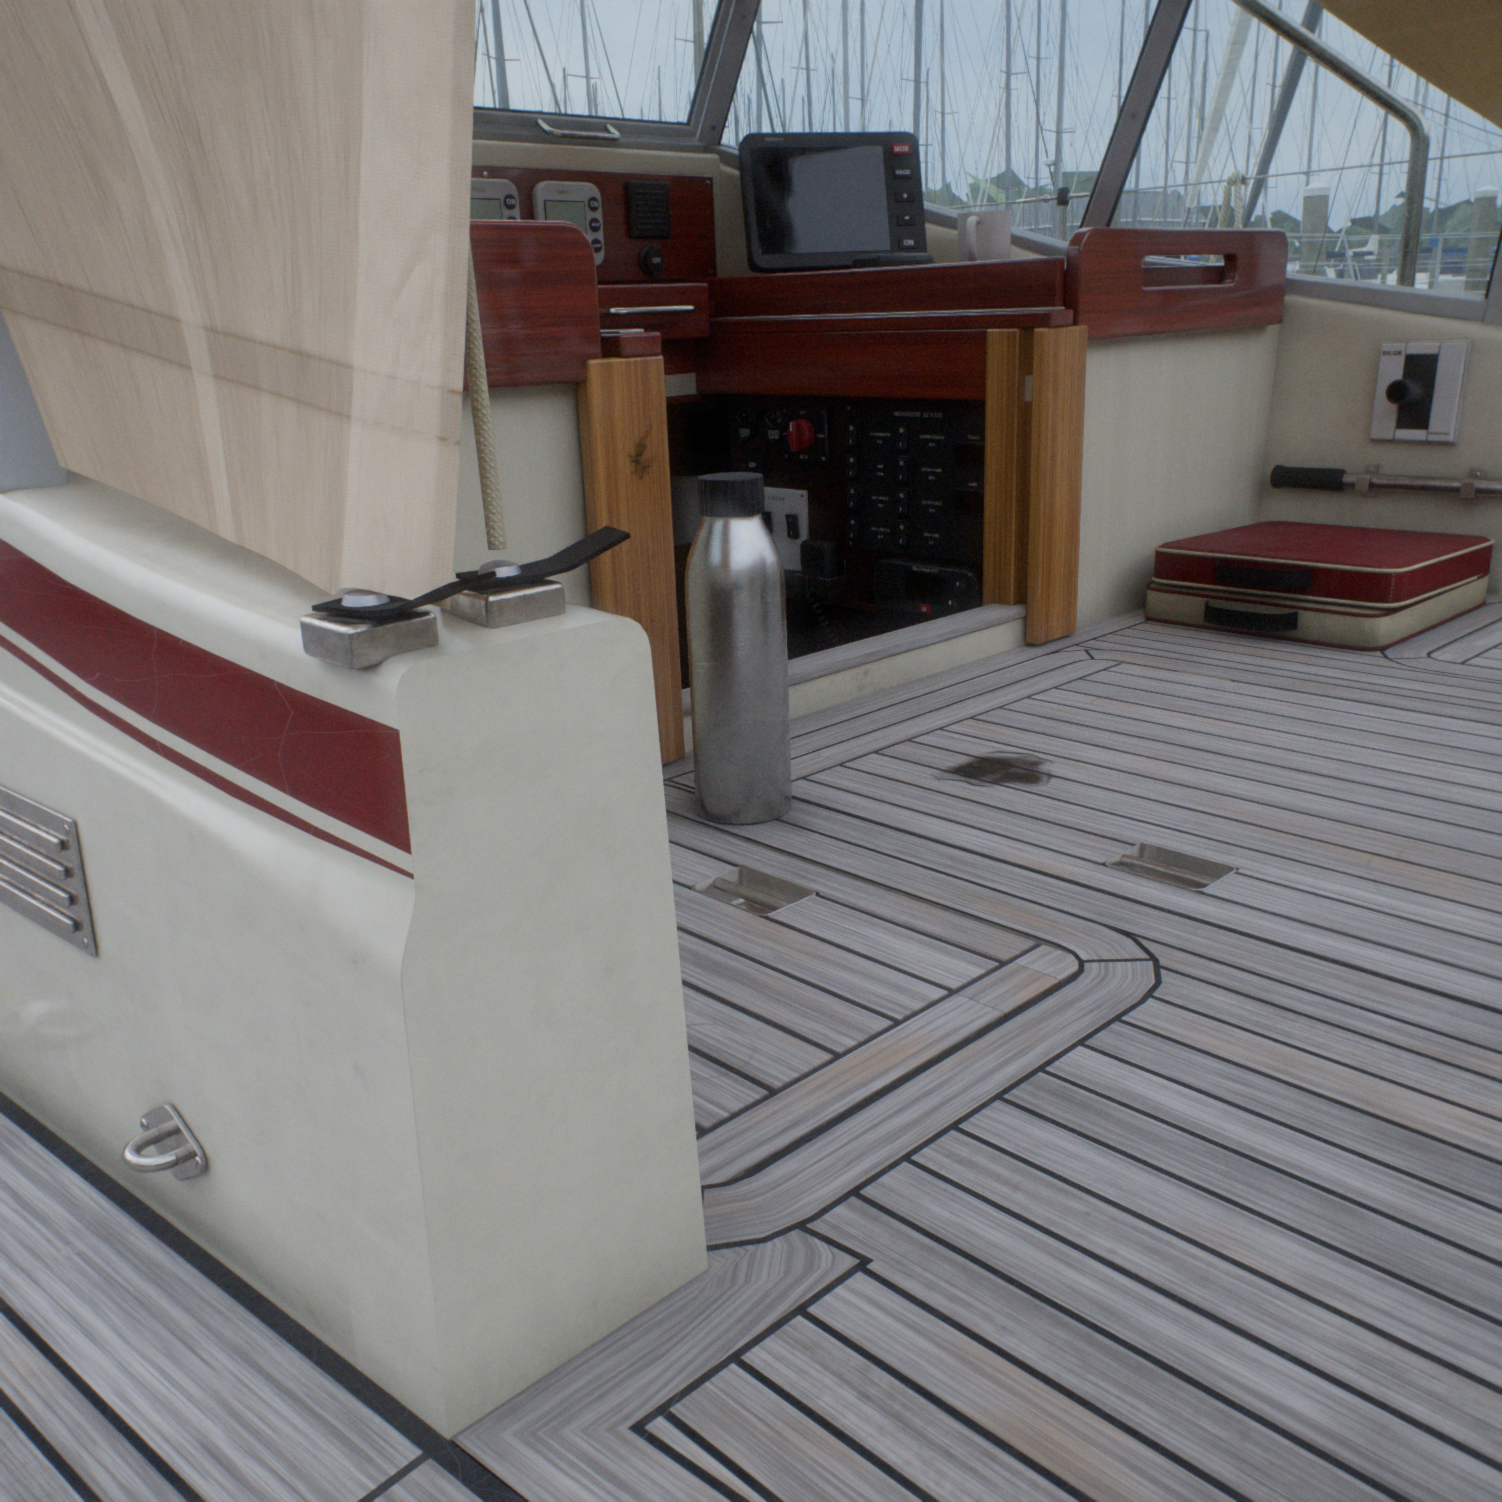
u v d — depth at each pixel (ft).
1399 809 3.876
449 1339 1.805
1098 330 5.638
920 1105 2.543
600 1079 1.901
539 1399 1.895
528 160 6.274
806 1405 1.867
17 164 1.930
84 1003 2.332
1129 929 3.211
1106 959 3.071
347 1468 1.797
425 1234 1.749
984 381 5.670
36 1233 2.289
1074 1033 2.770
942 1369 1.920
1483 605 6.192
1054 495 5.639
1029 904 3.361
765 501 6.869
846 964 3.093
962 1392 1.879
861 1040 2.775
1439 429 6.356
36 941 2.416
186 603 1.839
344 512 1.619
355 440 1.613
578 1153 1.900
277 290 1.778
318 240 1.714
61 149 1.888
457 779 1.645
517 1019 1.779
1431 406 6.366
